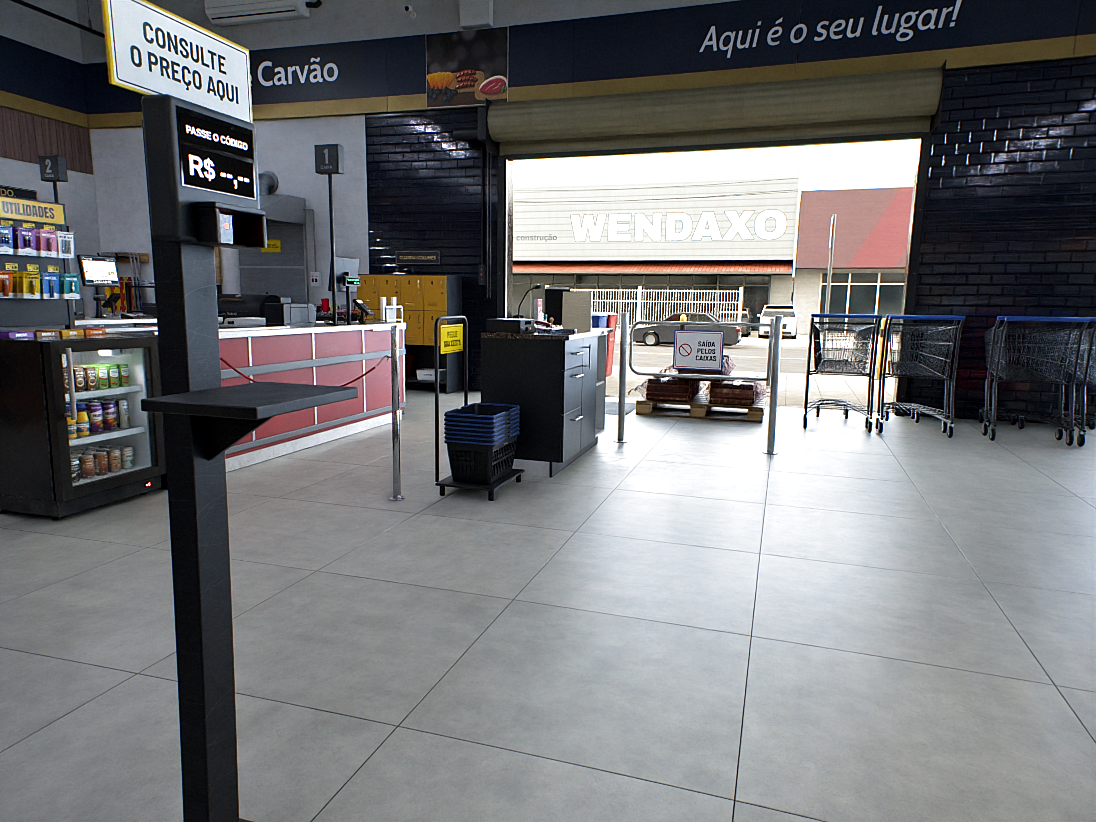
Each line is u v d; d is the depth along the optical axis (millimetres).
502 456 4242
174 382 1283
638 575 3012
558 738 1897
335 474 4627
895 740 1925
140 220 10050
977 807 1686
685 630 2521
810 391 9308
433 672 2215
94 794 1685
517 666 2257
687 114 7324
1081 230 6785
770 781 1749
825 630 2546
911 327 6656
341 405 5716
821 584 2957
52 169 6174
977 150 6943
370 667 2241
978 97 6887
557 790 1700
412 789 1698
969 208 7026
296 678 2175
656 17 7609
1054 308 6926
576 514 3845
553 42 7966
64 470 3563
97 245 10282
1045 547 3476
